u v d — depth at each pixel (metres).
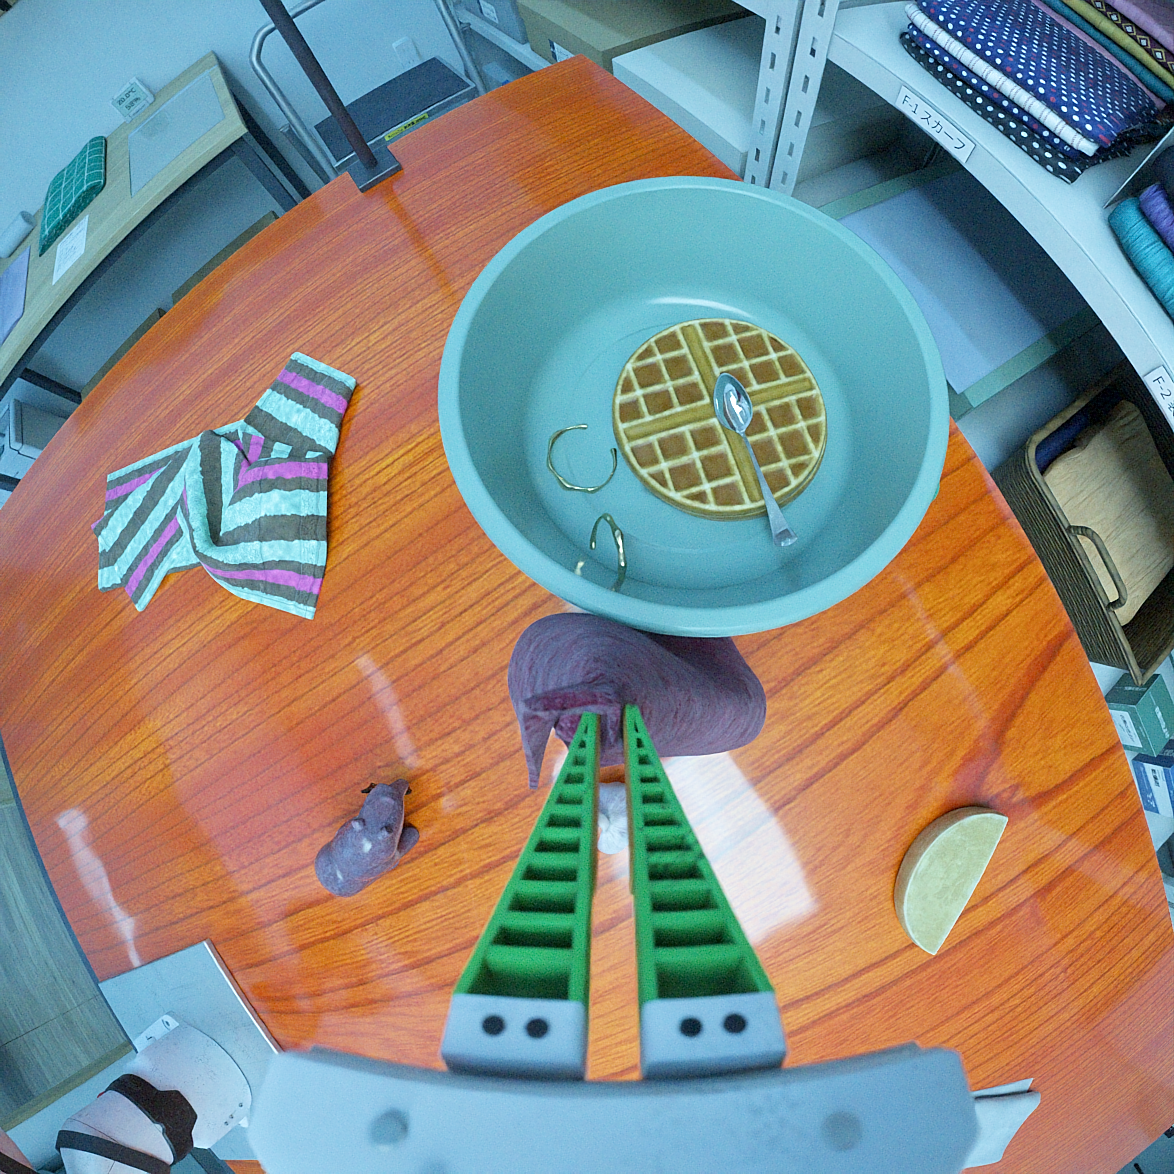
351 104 0.933
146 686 0.498
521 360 0.428
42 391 1.176
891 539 0.306
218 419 0.520
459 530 0.470
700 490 0.405
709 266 0.424
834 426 0.434
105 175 0.685
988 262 0.545
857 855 0.401
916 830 0.397
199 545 0.454
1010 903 0.374
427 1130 0.052
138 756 0.491
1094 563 0.534
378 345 0.502
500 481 0.375
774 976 0.396
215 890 0.463
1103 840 0.366
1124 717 0.545
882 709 0.413
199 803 0.475
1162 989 0.322
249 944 0.453
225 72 0.794
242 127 0.635
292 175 1.148
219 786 0.474
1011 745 0.393
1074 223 0.277
